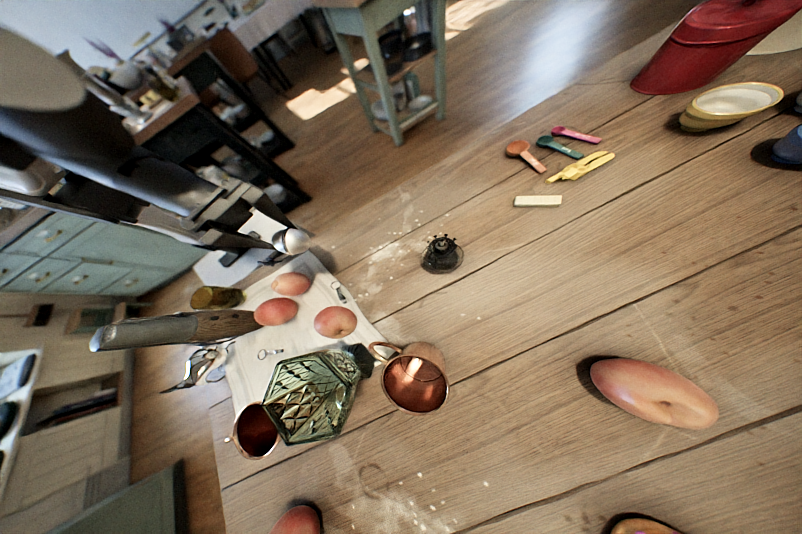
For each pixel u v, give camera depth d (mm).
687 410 170
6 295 1454
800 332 210
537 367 266
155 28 2798
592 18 1531
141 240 1391
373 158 1717
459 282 340
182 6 2744
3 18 2320
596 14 1534
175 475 1141
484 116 1497
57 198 257
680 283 253
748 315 225
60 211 267
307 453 314
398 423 291
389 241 418
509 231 346
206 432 1226
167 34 2862
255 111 1796
